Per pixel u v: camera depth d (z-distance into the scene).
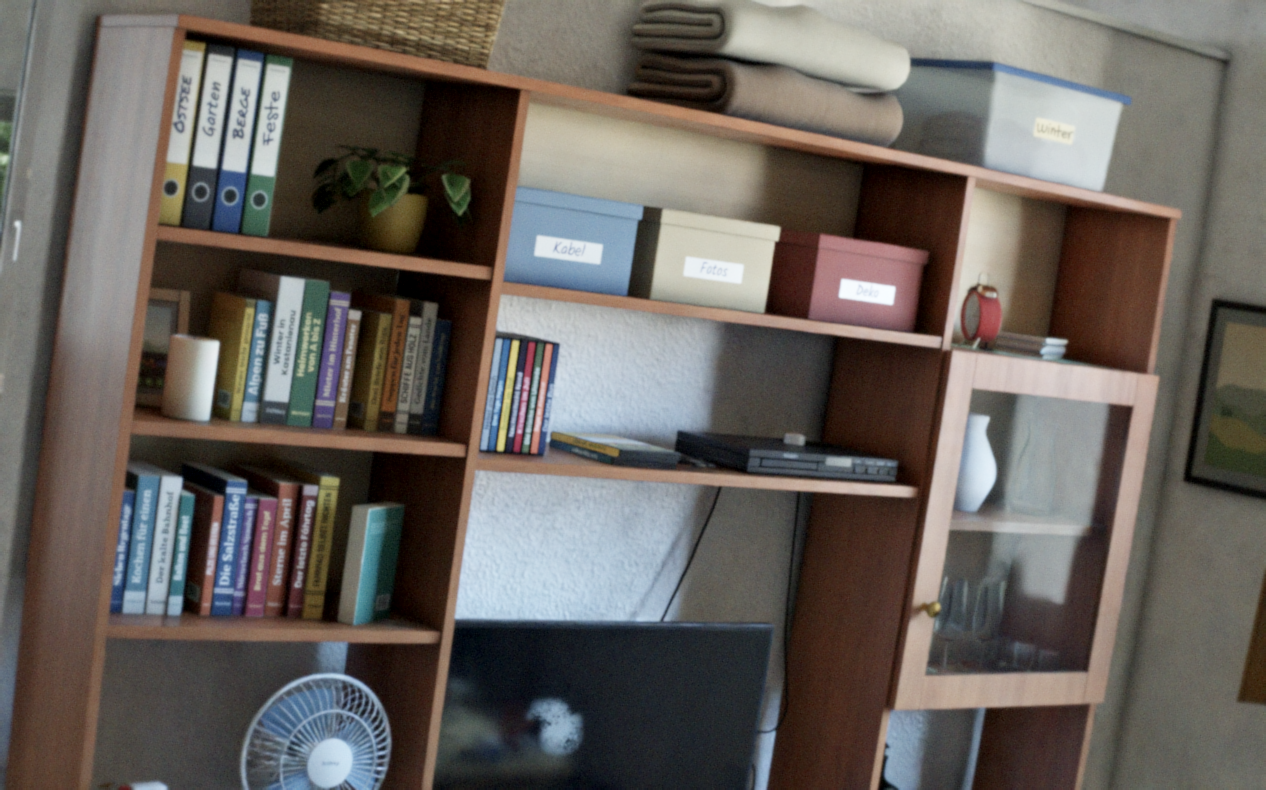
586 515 3.960
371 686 3.596
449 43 3.490
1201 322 4.867
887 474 4.001
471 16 3.338
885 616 4.062
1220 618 4.761
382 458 3.618
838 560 4.176
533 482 3.880
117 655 3.442
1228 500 4.770
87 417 3.146
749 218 4.051
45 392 3.305
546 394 3.586
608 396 3.950
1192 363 4.880
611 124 3.834
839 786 4.124
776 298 3.933
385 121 3.563
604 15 3.821
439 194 3.537
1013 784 4.555
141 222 3.043
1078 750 4.420
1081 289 4.512
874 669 4.074
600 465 3.595
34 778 3.228
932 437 4.014
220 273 3.427
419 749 3.465
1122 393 4.290
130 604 3.194
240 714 3.593
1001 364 4.068
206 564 3.263
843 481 3.925
